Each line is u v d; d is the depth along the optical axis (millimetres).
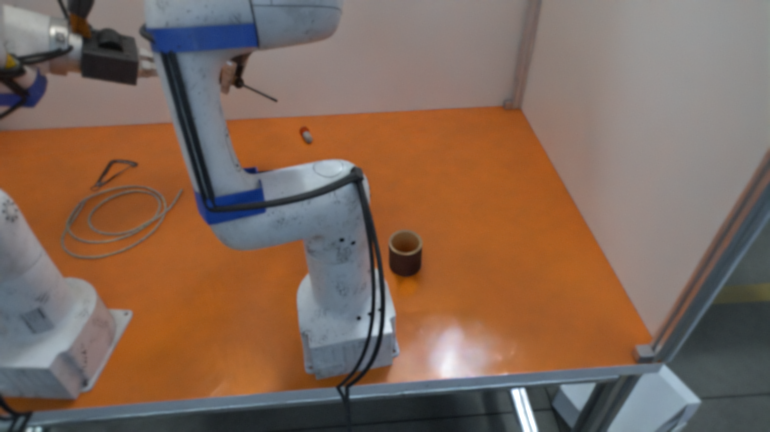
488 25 1045
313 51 1054
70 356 603
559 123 949
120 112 1115
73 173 997
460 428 1389
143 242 842
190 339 692
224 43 415
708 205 556
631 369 660
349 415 602
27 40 642
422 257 805
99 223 881
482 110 1163
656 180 650
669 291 637
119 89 1079
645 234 683
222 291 757
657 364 656
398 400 1454
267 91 1107
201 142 440
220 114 458
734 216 494
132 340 693
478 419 1407
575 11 854
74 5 647
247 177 497
